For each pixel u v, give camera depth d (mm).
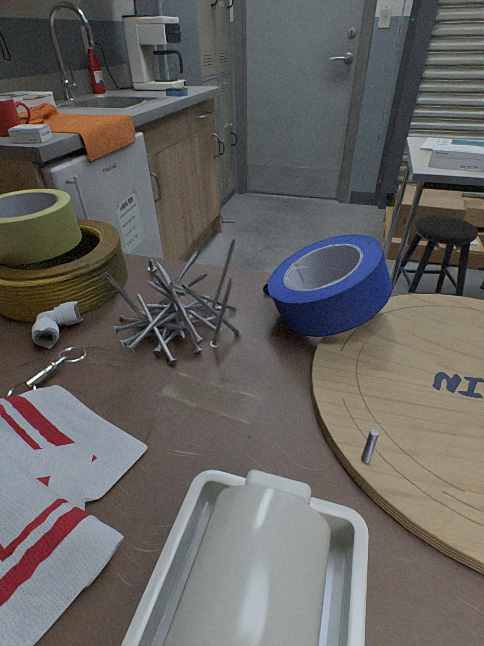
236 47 2714
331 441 276
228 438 289
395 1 2330
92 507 248
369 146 2849
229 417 305
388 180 2881
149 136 1617
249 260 2381
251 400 318
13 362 361
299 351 366
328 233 2678
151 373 346
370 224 2788
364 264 341
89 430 293
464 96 2471
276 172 3218
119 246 446
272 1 2545
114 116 1389
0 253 396
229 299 440
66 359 352
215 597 146
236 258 2406
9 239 385
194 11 2134
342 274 415
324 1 2465
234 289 457
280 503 172
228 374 343
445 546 217
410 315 389
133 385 335
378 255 342
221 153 2818
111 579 215
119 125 1339
